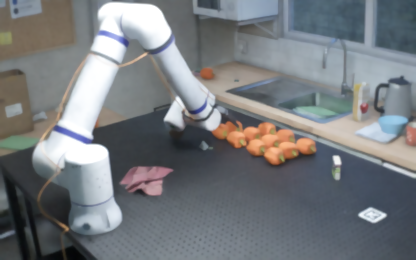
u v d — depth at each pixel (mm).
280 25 3621
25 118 3283
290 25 3603
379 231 1879
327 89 3332
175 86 2254
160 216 2053
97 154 1903
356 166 2383
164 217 2045
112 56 2074
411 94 2925
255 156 2517
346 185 2221
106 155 1917
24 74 3200
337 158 2300
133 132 2874
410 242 1798
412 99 2928
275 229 1935
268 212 2050
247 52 3927
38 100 3633
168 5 4091
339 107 3188
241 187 2249
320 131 2728
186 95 2287
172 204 2137
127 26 2041
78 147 1969
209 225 1980
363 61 3134
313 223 1959
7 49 3383
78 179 1878
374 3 3025
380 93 3096
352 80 3118
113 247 1861
